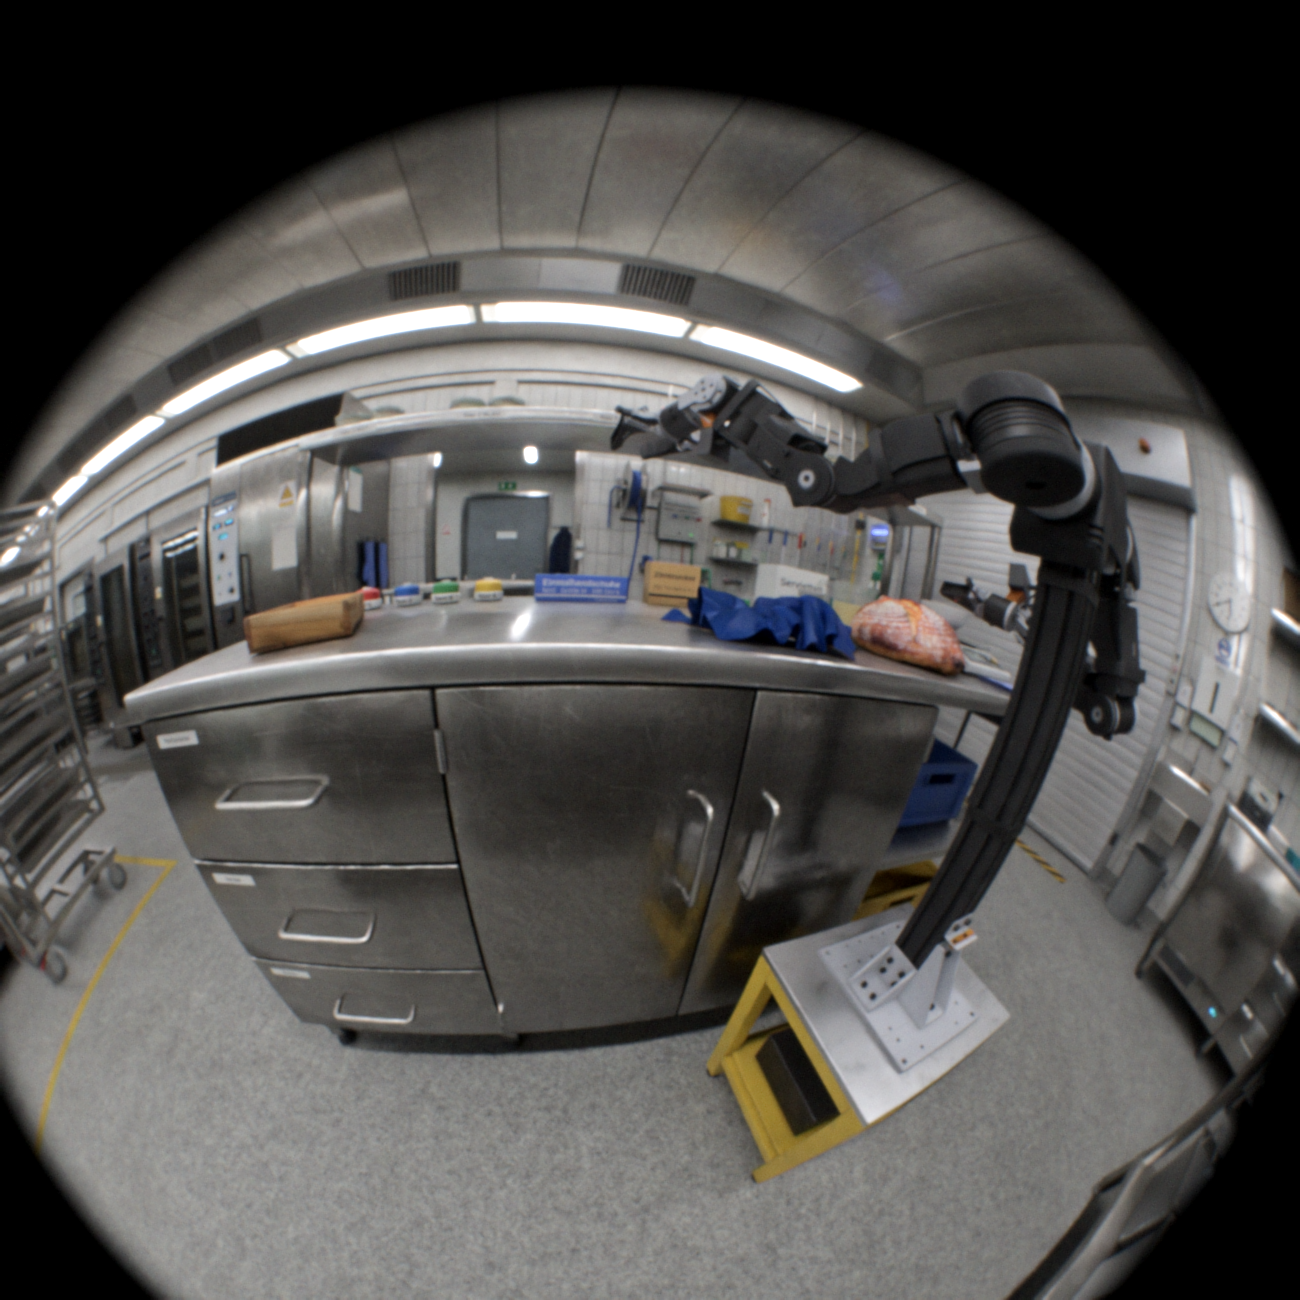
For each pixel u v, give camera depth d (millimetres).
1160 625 813
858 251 641
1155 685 932
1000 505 1703
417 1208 450
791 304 1366
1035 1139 452
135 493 1258
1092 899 1263
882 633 601
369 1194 442
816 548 3193
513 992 651
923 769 752
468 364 1915
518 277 1168
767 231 700
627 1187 568
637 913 604
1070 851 1580
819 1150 410
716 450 413
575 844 519
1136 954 866
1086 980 857
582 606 800
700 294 1385
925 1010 432
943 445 201
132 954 644
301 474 560
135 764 1715
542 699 420
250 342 793
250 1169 361
